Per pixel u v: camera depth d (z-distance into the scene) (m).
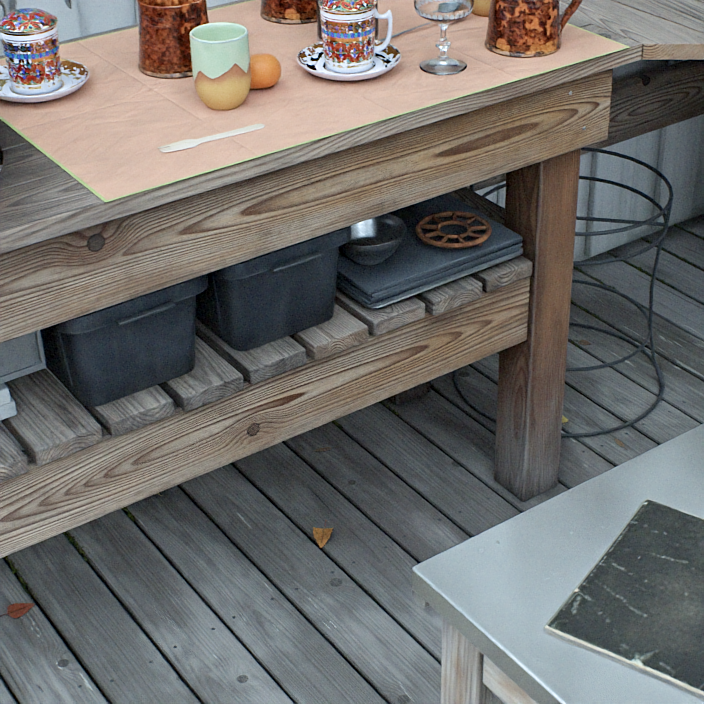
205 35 1.980
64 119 1.970
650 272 3.393
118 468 2.035
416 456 2.772
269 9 2.300
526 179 2.304
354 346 2.208
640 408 2.896
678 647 1.145
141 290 1.868
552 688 1.115
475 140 2.107
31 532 1.992
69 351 1.959
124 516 2.631
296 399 2.185
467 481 2.699
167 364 2.042
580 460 2.748
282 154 1.869
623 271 3.401
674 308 3.244
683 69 3.171
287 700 2.222
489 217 2.495
